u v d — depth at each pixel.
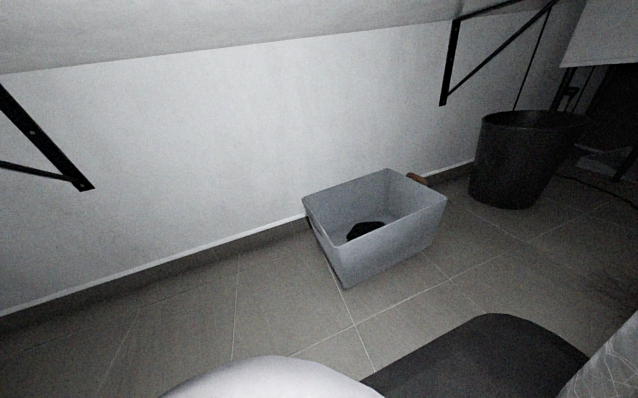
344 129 0.651
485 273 0.528
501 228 0.652
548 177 0.635
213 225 0.656
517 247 0.582
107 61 0.400
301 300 0.539
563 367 0.351
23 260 0.521
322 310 0.508
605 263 0.505
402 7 0.375
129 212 0.552
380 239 0.481
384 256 0.535
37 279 0.554
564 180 0.820
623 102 1.551
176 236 0.631
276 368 0.051
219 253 0.704
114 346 0.507
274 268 0.648
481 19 0.631
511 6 0.544
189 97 0.477
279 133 0.588
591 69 0.927
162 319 0.551
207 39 0.366
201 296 0.597
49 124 0.420
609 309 0.421
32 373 0.480
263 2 0.249
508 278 0.508
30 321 0.593
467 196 0.823
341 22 0.408
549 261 0.531
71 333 0.556
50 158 0.440
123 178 0.510
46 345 0.536
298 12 0.306
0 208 0.457
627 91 1.797
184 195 0.580
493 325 0.422
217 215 0.644
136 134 0.476
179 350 0.476
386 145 0.738
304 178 0.688
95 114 0.436
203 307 0.564
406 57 0.608
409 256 0.602
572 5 0.723
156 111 0.469
